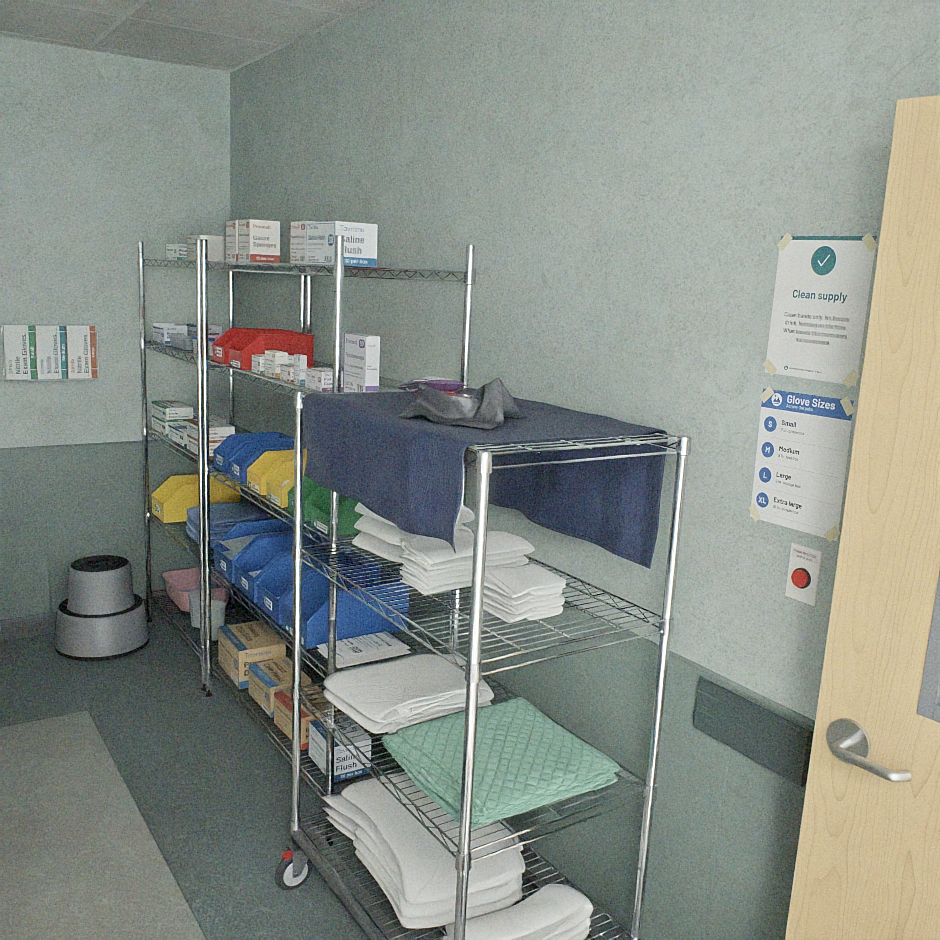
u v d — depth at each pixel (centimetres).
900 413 151.6
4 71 388.9
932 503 148.8
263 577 332.5
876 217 168.6
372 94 324.4
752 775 202.7
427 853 237.5
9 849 279.5
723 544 205.0
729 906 211.0
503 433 193.0
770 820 199.3
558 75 240.1
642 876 221.8
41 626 441.7
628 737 236.1
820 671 186.0
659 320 216.4
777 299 188.1
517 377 264.9
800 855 174.2
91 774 323.2
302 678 344.2
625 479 219.4
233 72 436.6
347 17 335.3
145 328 442.0
